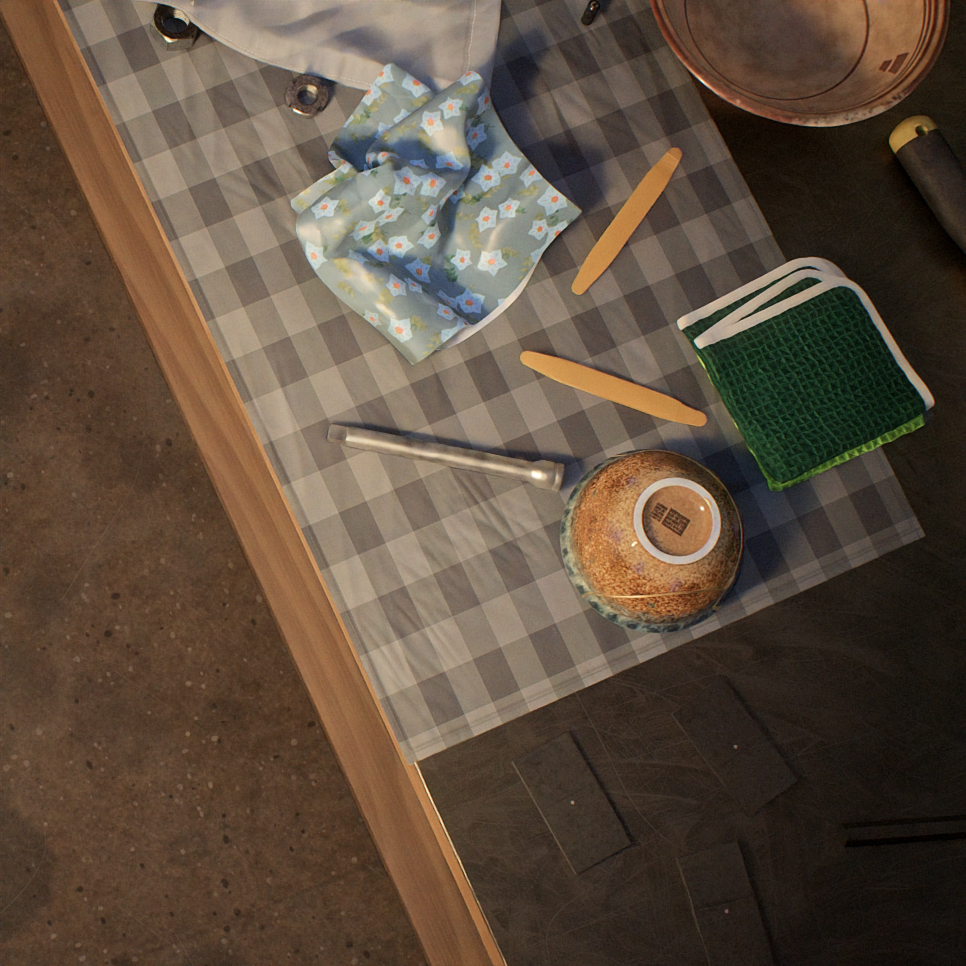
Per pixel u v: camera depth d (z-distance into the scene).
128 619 2.257
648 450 1.366
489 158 1.410
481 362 1.398
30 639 2.252
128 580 2.265
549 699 1.354
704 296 1.408
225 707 2.239
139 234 2.153
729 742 1.346
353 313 1.405
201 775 2.224
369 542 1.374
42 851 2.208
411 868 2.028
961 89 1.442
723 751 1.345
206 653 2.250
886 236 1.420
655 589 1.324
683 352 1.400
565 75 1.439
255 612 2.259
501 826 1.340
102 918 2.195
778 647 1.363
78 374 2.310
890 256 1.417
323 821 2.215
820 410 1.370
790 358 1.378
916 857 1.336
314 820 2.216
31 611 2.258
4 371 2.311
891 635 1.365
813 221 1.422
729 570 1.333
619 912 1.329
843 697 1.357
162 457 2.292
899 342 1.405
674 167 1.423
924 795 1.344
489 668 1.358
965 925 1.328
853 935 1.326
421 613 1.365
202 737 2.232
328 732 2.054
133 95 1.435
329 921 2.195
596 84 1.438
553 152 1.428
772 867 1.335
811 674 1.360
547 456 1.386
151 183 1.422
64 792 2.220
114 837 2.211
